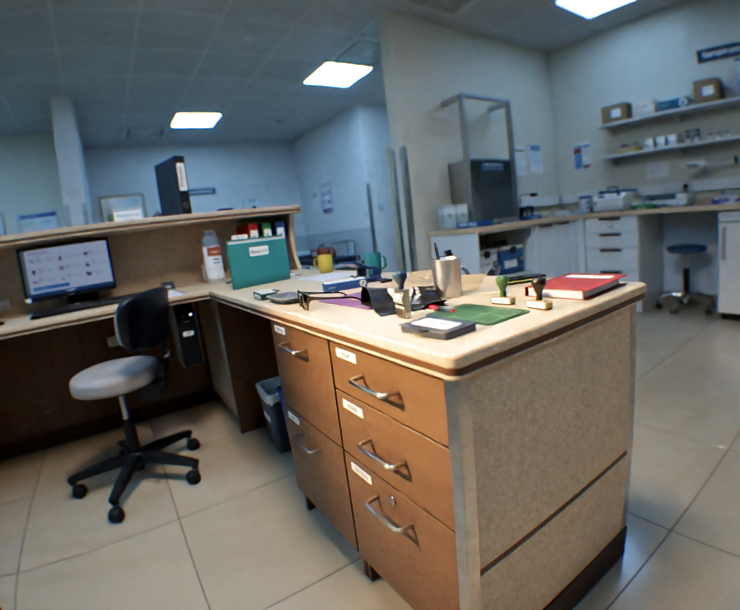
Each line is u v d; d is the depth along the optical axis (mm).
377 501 950
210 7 2727
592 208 3910
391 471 867
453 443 658
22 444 2080
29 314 1971
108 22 2628
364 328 835
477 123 3771
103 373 1608
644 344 2722
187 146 6420
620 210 3560
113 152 5836
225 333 2072
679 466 1406
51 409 2165
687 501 1221
